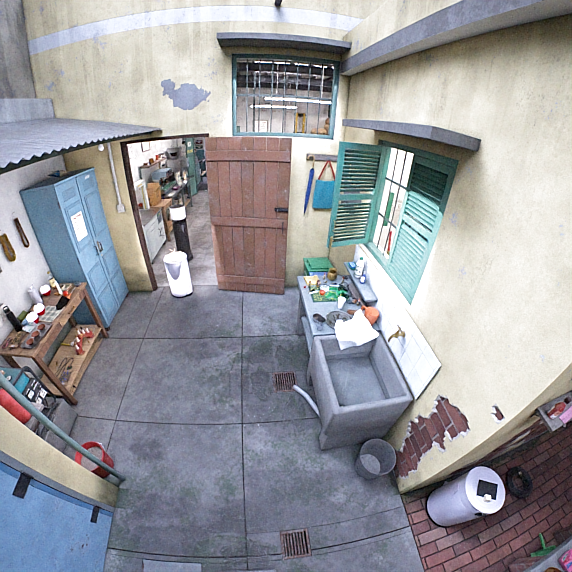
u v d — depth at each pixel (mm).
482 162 927
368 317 2034
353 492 1597
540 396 701
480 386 991
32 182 1868
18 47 1370
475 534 1202
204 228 5456
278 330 3052
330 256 3481
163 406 2128
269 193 2804
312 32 1939
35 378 1501
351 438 1813
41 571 585
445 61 982
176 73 2041
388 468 1590
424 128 925
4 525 528
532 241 732
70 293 2112
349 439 1821
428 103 1210
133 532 1224
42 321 1801
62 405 1708
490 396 921
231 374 2501
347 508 1497
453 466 1201
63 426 1660
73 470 1055
